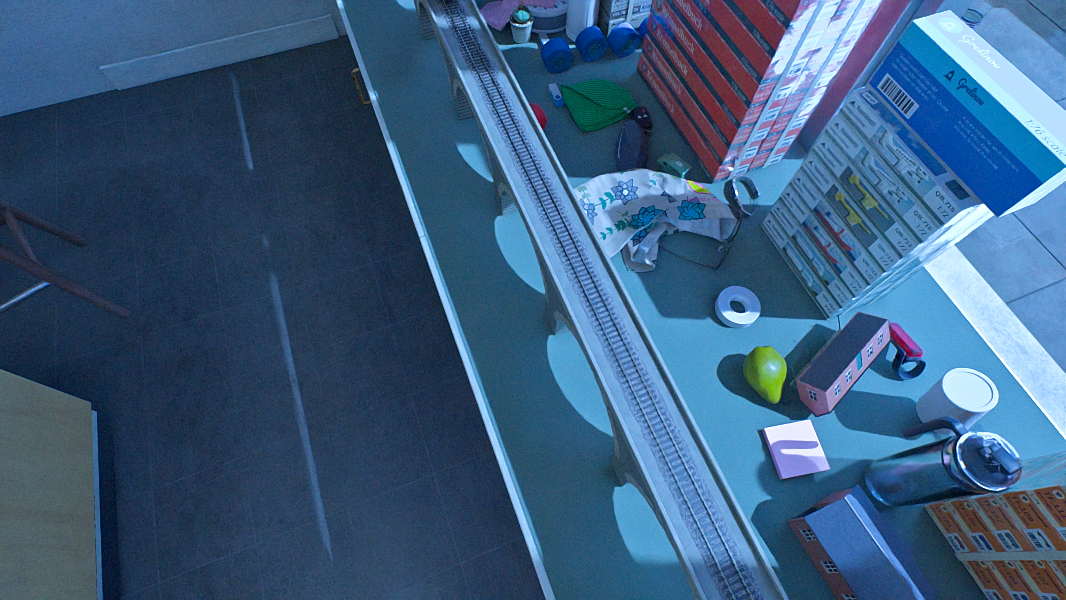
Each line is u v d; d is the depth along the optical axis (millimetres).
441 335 1567
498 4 1280
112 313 1541
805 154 1092
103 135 1884
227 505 1352
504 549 1317
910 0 797
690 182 1002
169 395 1475
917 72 661
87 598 1139
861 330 843
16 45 1751
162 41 1906
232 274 1646
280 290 1624
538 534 767
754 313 908
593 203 1020
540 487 796
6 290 1609
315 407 1467
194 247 1687
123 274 1640
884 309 937
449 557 1308
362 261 1674
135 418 1445
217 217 1738
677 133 1111
